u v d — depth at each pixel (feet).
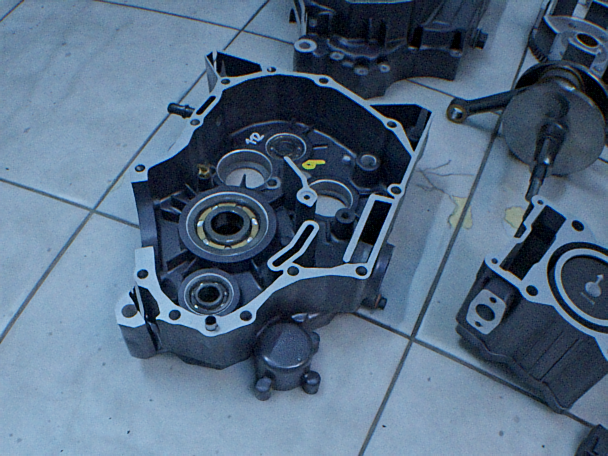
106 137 1.799
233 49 1.912
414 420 1.436
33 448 1.473
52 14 2.067
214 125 1.577
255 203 1.496
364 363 1.491
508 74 1.822
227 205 1.517
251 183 1.697
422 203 1.643
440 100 1.784
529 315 1.214
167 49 1.933
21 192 1.748
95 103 1.859
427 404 1.447
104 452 1.458
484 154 1.700
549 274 1.223
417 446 1.415
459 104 1.684
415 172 1.683
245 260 1.446
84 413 1.494
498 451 1.398
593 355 1.153
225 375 1.503
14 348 1.568
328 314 1.482
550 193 1.640
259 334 1.407
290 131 1.684
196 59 1.904
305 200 1.399
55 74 1.930
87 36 1.995
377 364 1.488
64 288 1.618
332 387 1.475
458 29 1.659
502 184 1.657
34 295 1.618
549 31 1.726
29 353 1.560
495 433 1.412
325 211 1.649
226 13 1.990
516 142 1.629
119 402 1.497
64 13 2.062
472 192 1.656
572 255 1.193
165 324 1.325
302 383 1.460
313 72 1.729
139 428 1.472
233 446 1.443
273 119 1.704
